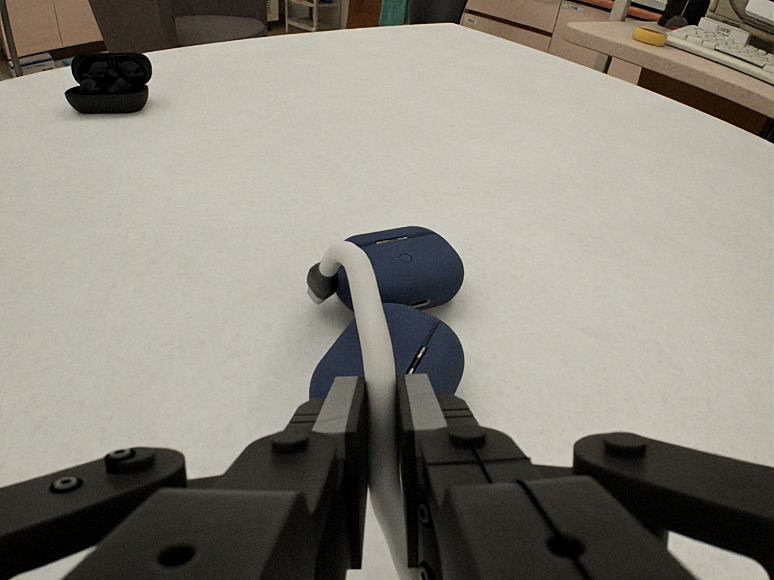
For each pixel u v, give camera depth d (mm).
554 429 155
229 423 145
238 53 476
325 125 340
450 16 1636
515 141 354
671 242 262
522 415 159
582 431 156
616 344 191
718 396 173
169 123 319
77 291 182
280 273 204
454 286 186
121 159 273
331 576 53
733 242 272
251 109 352
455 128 362
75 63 320
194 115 334
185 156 282
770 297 230
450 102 410
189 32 1496
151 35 1323
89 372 153
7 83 372
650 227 273
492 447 54
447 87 446
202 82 394
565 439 153
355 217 246
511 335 189
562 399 166
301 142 313
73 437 134
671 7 895
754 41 1013
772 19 706
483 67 524
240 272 202
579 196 293
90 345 162
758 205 322
